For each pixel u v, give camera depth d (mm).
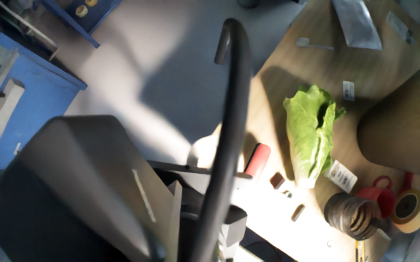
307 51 544
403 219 320
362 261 407
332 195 470
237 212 162
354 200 371
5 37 706
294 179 492
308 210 455
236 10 1463
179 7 1532
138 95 1438
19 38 1122
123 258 60
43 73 1048
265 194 496
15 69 849
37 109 1142
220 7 1485
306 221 451
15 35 1087
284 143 511
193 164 244
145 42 1510
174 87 1412
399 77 488
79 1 1497
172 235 62
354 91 506
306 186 432
